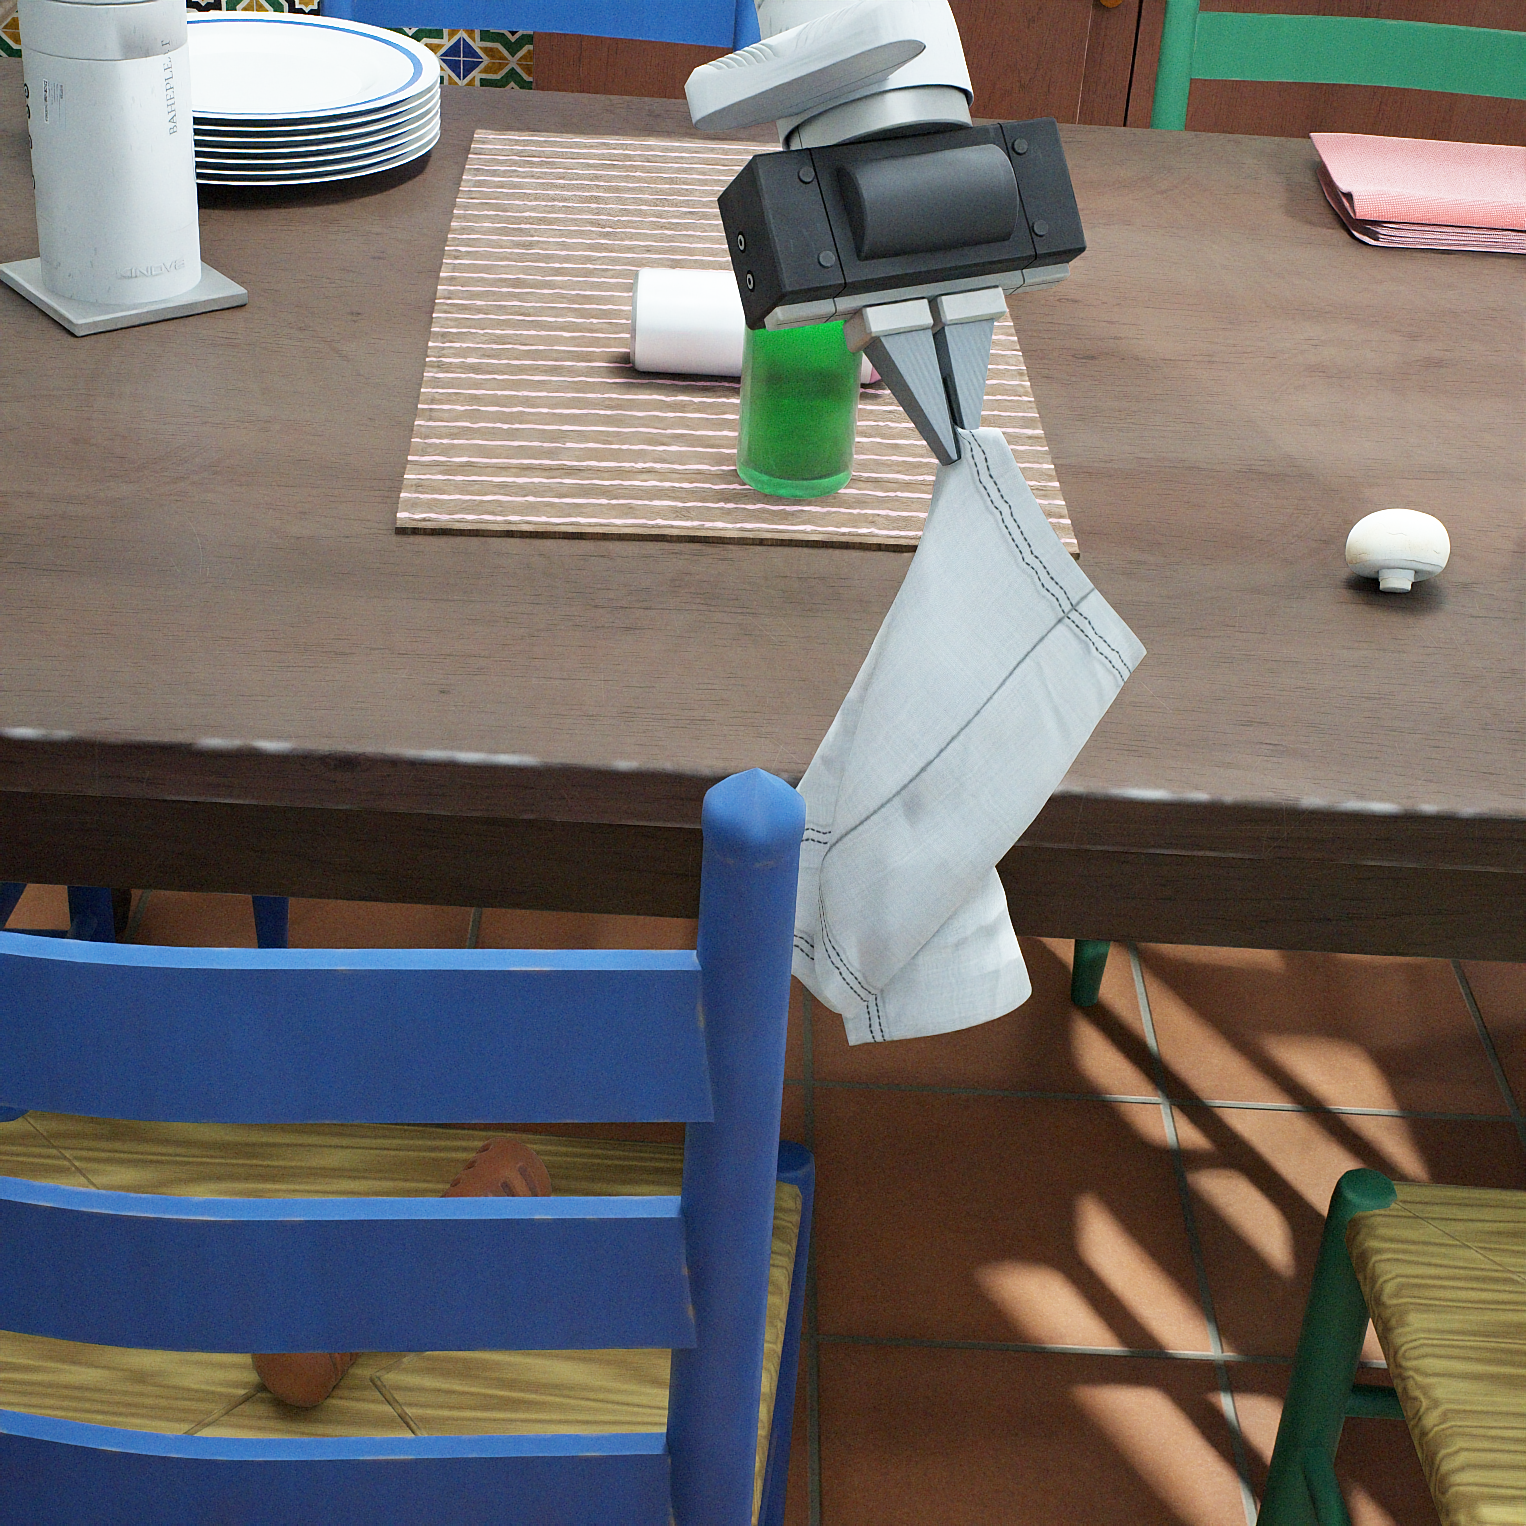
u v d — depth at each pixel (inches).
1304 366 59.34
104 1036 28.30
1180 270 64.71
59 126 54.96
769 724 43.04
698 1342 31.99
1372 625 47.75
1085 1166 79.36
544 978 28.26
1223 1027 86.25
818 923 40.06
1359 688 45.52
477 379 55.07
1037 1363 71.65
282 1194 49.47
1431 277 65.47
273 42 70.12
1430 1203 51.43
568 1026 28.63
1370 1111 82.71
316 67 69.07
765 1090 29.32
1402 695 45.39
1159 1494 67.64
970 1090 82.35
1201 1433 69.68
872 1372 70.93
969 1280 74.46
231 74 67.99
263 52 69.94
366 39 70.12
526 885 45.50
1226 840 42.30
